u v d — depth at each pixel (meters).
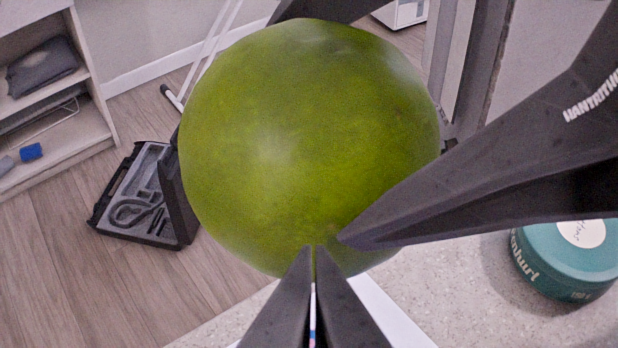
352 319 0.075
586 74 0.070
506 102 1.456
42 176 1.753
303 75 0.103
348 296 0.081
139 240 1.543
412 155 0.106
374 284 0.427
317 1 0.142
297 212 0.102
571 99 0.072
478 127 1.537
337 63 0.105
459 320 0.400
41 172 1.740
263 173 0.101
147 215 1.630
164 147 1.823
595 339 0.375
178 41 2.187
